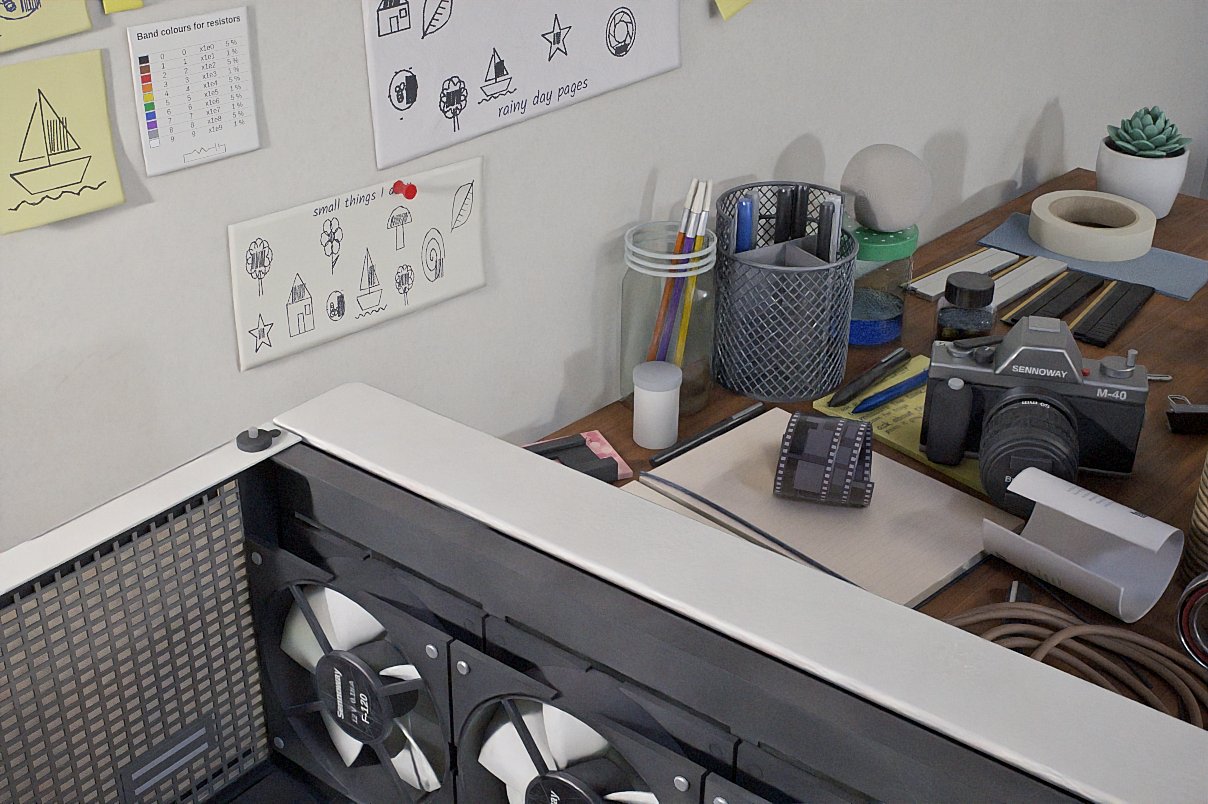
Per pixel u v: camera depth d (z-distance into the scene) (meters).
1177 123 1.797
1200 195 1.937
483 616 0.603
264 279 0.845
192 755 0.676
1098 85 1.593
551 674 0.578
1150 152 1.403
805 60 1.173
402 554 0.627
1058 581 0.878
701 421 1.082
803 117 1.197
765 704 0.525
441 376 0.984
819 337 1.089
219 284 0.825
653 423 1.035
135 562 0.616
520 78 0.943
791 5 1.134
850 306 1.106
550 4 0.941
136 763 0.650
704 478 0.993
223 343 0.841
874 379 1.115
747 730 0.536
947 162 1.402
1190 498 0.996
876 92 1.267
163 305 0.803
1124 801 0.454
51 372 0.765
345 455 0.634
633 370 1.034
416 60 0.875
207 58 0.769
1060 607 0.886
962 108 1.388
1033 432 0.937
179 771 0.673
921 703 0.493
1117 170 1.426
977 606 0.886
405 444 0.639
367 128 0.866
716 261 1.101
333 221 0.868
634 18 1.003
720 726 0.622
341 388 0.684
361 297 0.904
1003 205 1.479
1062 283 1.294
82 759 0.629
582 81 0.985
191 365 0.830
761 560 0.565
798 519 0.950
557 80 0.967
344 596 0.638
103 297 0.773
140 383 0.808
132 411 0.811
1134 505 0.988
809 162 1.226
